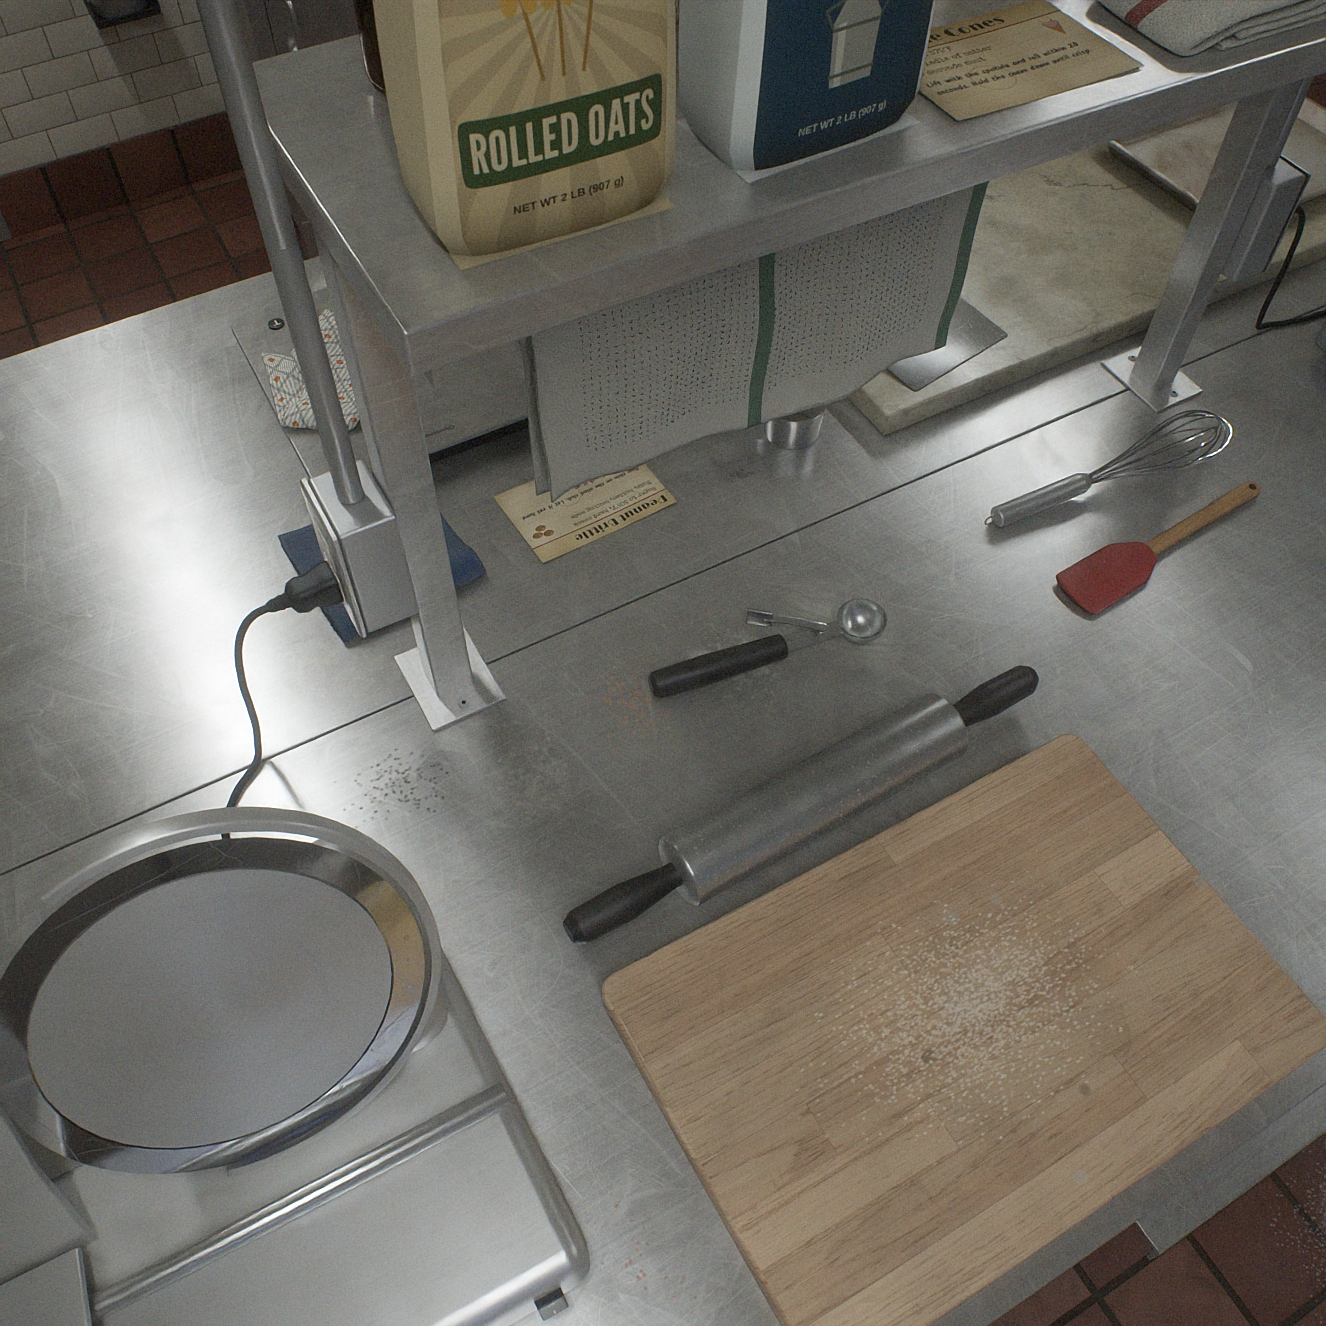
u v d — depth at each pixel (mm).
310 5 2324
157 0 2605
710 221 655
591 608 1133
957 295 1024
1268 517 1212
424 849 985
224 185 3083
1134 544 1171
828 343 980
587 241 643
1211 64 768
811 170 685
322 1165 759
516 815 1005
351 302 727
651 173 639
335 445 813
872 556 1174
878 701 1075
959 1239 792
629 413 921
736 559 1170
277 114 717
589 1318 785
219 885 649
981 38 780
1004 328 1332
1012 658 1104
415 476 859
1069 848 964
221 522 1192
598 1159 845
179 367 1327
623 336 861
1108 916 929
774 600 1141
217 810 642
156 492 1215
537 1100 868
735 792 1020
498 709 1066
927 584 1155
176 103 2924
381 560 879
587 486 1224
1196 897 939
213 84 2936
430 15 526
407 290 618
